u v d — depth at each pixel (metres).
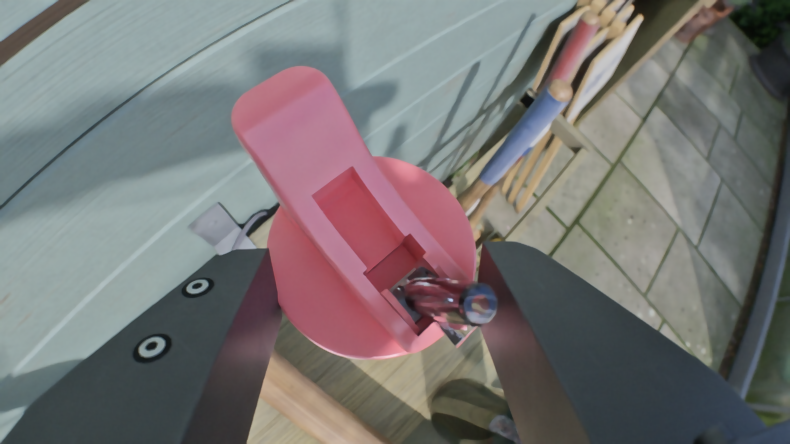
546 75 0.697
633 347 0.059
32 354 0.184
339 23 0.205
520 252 0.093
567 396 0.050
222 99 0.182
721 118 1.752
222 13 0.137
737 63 2.057
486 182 0.478
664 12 0.814
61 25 0.086
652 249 1.343
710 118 1.722
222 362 0.060
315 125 0.089
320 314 0.102
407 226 0.104
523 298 0.075
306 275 0.105
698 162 1.571
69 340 0.213
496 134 0.841
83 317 0.211
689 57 1.896
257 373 0.079
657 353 0.057
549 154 0.954
